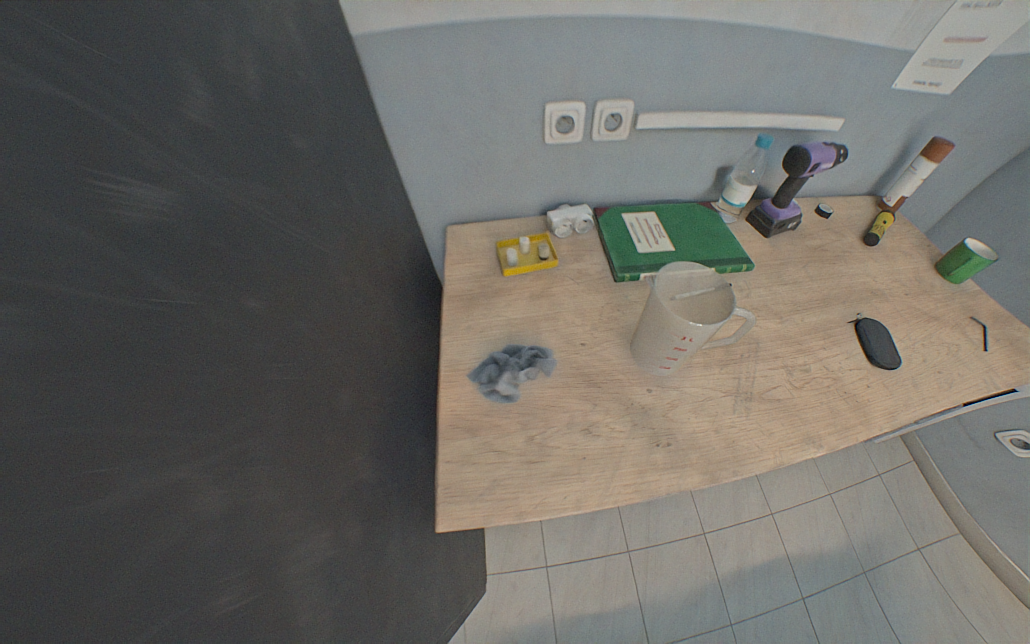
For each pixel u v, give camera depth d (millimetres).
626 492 408
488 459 439
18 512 85
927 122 641
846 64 529
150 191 141
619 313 586
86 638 95
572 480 419
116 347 120
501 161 649
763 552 1000
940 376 476
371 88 501
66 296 102
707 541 1040
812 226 735
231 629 145
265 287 231
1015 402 807
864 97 588
